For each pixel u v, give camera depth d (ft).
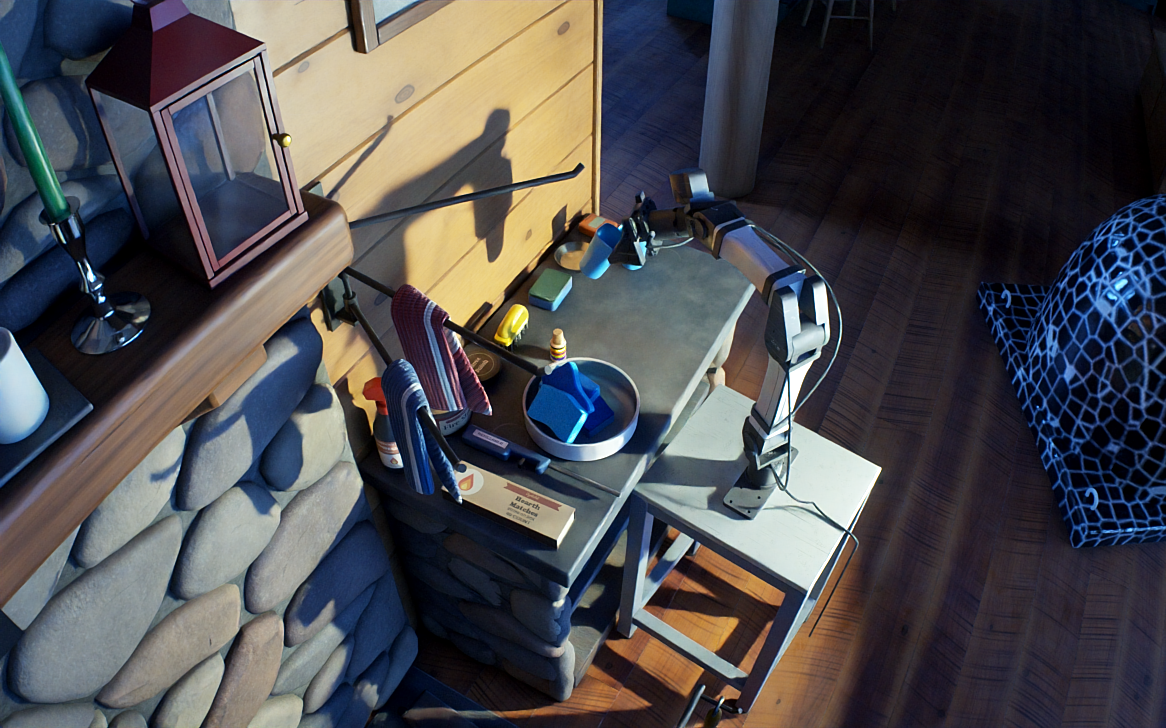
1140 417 6.671
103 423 2.232
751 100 9.796
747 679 5.798
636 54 13.878
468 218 5.168
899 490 7.616
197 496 3.552
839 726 6.079
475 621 5.899
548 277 6.026
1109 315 6.856
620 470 4.977
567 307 5.960
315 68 3.487
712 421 5.560
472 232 5.276
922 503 7.500
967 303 9.411
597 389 5.164
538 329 5.813
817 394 8.481
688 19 14.954
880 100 12.842
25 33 2.060
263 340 2.761
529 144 5.494
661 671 6.501
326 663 5.333
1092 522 6.912
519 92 5.115
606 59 13.746
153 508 3.329
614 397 5.343
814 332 4.256
